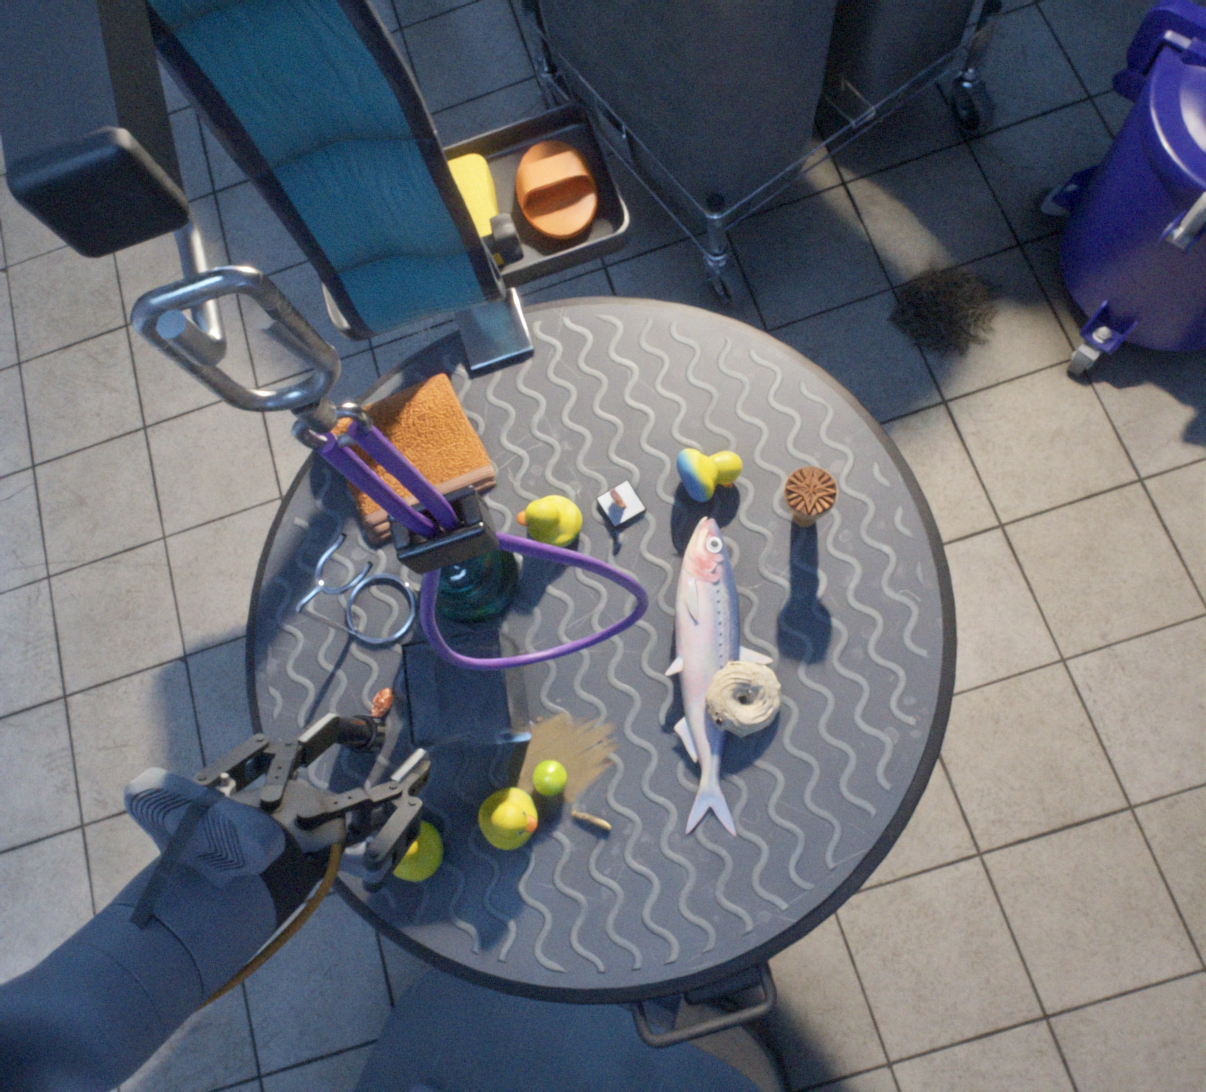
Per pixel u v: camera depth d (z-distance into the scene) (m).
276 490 1.562
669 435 0.831
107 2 0.168
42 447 1.646
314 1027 1.335
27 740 1.508
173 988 0.461
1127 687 1.304
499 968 0.736
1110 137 1.520
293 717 0.812
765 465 0.812
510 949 0.739
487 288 0.485
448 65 1.739
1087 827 1.265
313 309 1.643
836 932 1.274
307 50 0.342
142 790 0.495
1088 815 1.269
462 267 0.468
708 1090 0.981
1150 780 1.270
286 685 0.820
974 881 1.267
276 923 0.524
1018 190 1.518
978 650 1.343
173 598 1.537
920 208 1.534
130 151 0.155
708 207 1.327
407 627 0.814
